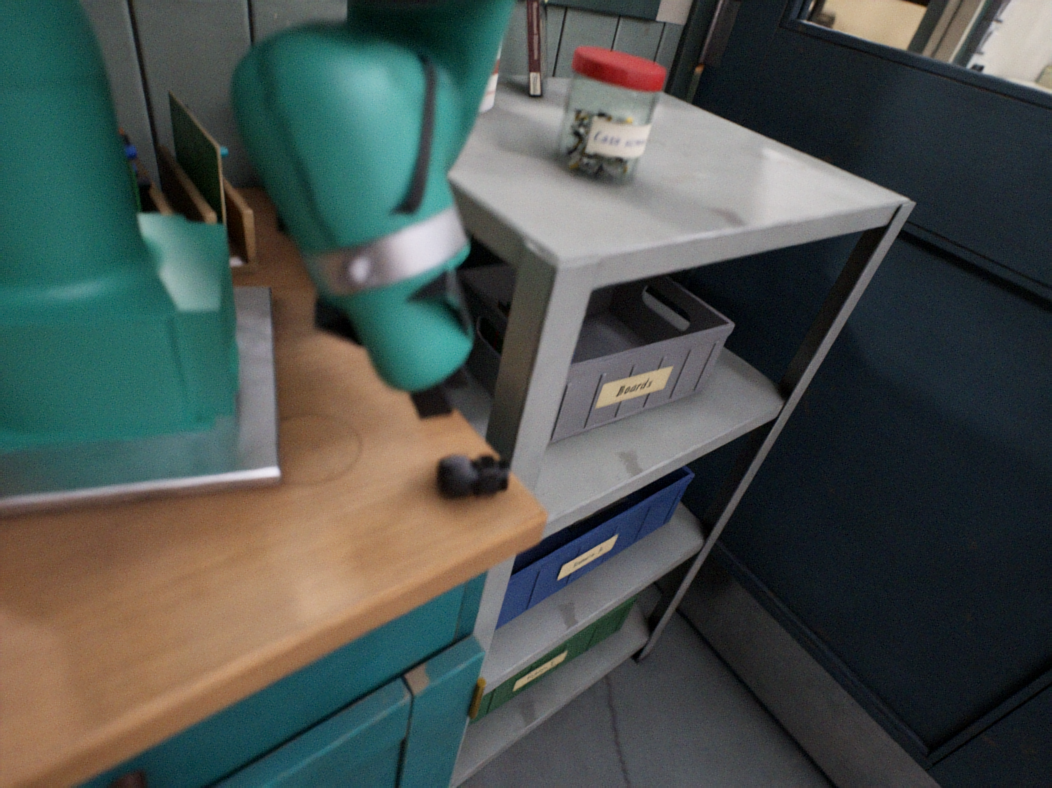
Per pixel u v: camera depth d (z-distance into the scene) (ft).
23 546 0.934
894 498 2.931
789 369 2.703
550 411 1.449
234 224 1.648
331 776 1.407
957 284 2.511
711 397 2.563
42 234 0.911
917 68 2.422
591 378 2.024
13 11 0.757
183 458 1.079
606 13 2.690
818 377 3.100
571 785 3.330
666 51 3.034
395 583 1.014
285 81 0.758
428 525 1.121
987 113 2.271
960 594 2.789
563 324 1.275
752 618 3.780
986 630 2.735
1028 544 2.524
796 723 3.693
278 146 0.794
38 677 0.800
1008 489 2.536
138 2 1.705
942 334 2.599
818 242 2.938
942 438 2.695
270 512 1.073
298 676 1.167
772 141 2.466
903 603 3.018
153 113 1.881
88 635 0.853
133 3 1.704
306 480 1.145
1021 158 2.222
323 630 0.939
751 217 1.621
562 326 1.277
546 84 2.366
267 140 0.797
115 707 0.791
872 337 2.837
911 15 11.347
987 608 2.710
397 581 1.018
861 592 3.188
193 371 1.093
